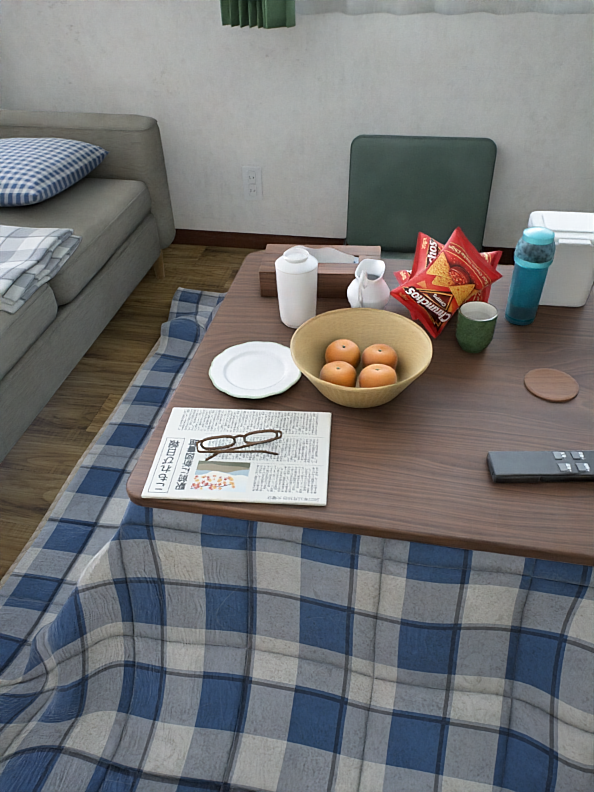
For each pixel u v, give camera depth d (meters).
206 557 0.960
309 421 1.034
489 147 1.959
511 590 0.882
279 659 0.995
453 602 0.901
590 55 1.824
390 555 0.884
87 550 1.284
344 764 0.956
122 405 1.642
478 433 1.009
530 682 0.917
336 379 1.054
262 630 0.992
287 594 0.964
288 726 0.986
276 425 1.028
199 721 1.001
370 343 1.167
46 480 1.484
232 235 2.380
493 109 1.955
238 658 1.006
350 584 0.925
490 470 0.940
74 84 2.145
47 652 1.033
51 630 1.002
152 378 1.727
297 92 2.028
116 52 2.056
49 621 1.161
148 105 2.142
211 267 2.289
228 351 1.178
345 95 2.007
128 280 1.865
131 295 2.146
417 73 1.931
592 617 0.874
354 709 0.976
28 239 1.538
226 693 1.007
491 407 1.058
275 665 0.997
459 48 1.871
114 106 2.166
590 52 1.819
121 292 1.827
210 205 2.327
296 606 0.968
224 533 0.927
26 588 1.220
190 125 2.157
